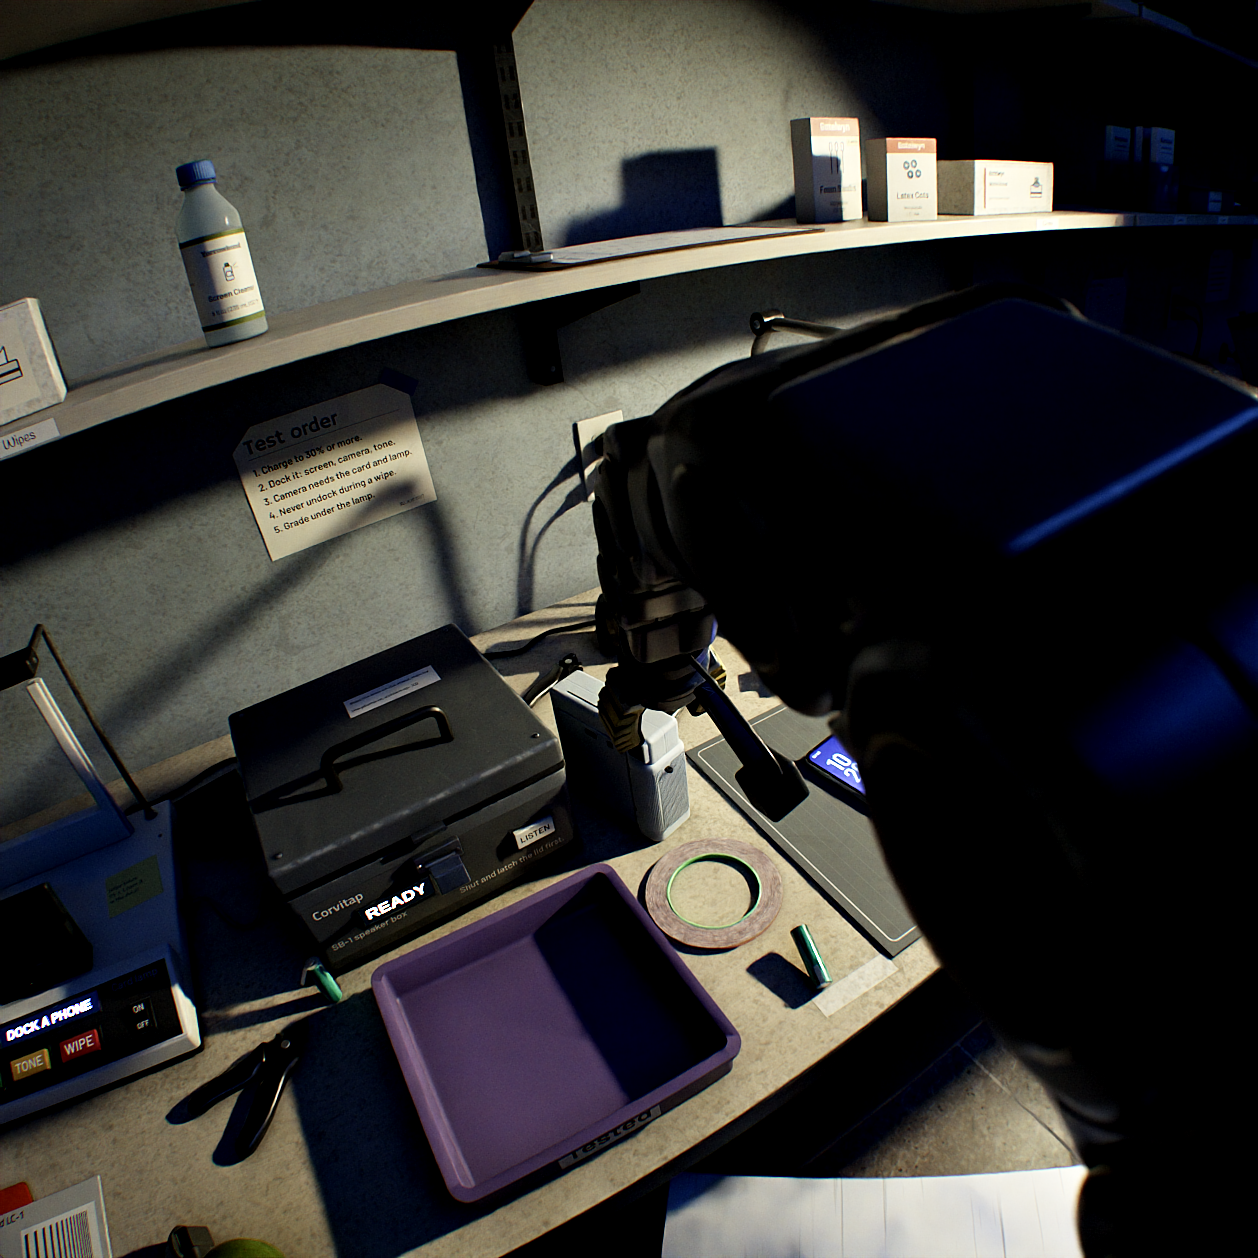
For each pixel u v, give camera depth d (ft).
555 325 2.787
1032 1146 3.482
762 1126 3.280
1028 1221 1.490
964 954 0.187
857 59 3.095
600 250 2.363
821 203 2.798
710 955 1.835
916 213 2.685
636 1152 1.421
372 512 2.912
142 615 2.586
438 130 2.414
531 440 3.142
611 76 2.618
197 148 2.045
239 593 2.760
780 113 3.039
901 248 3.722
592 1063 1.605
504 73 2.362
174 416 2.378
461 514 3.120
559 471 3.272
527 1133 1.469
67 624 2.440
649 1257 2.797
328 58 2.117
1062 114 3.933
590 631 3.224
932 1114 3.787
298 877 1.681
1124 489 0.185
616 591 0.992
